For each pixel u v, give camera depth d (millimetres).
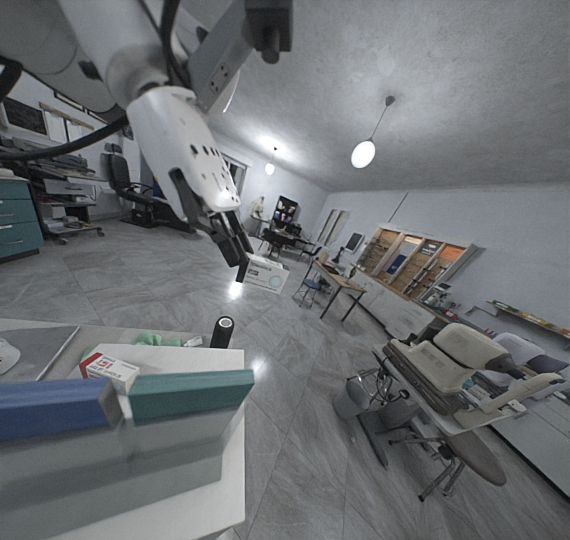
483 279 2356
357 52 1462
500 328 2121
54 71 144
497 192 2421
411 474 1138
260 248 5221
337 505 878
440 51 1233
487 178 2347
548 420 1508
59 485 170
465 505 1093
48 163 1590
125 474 190
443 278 2666
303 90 2140
